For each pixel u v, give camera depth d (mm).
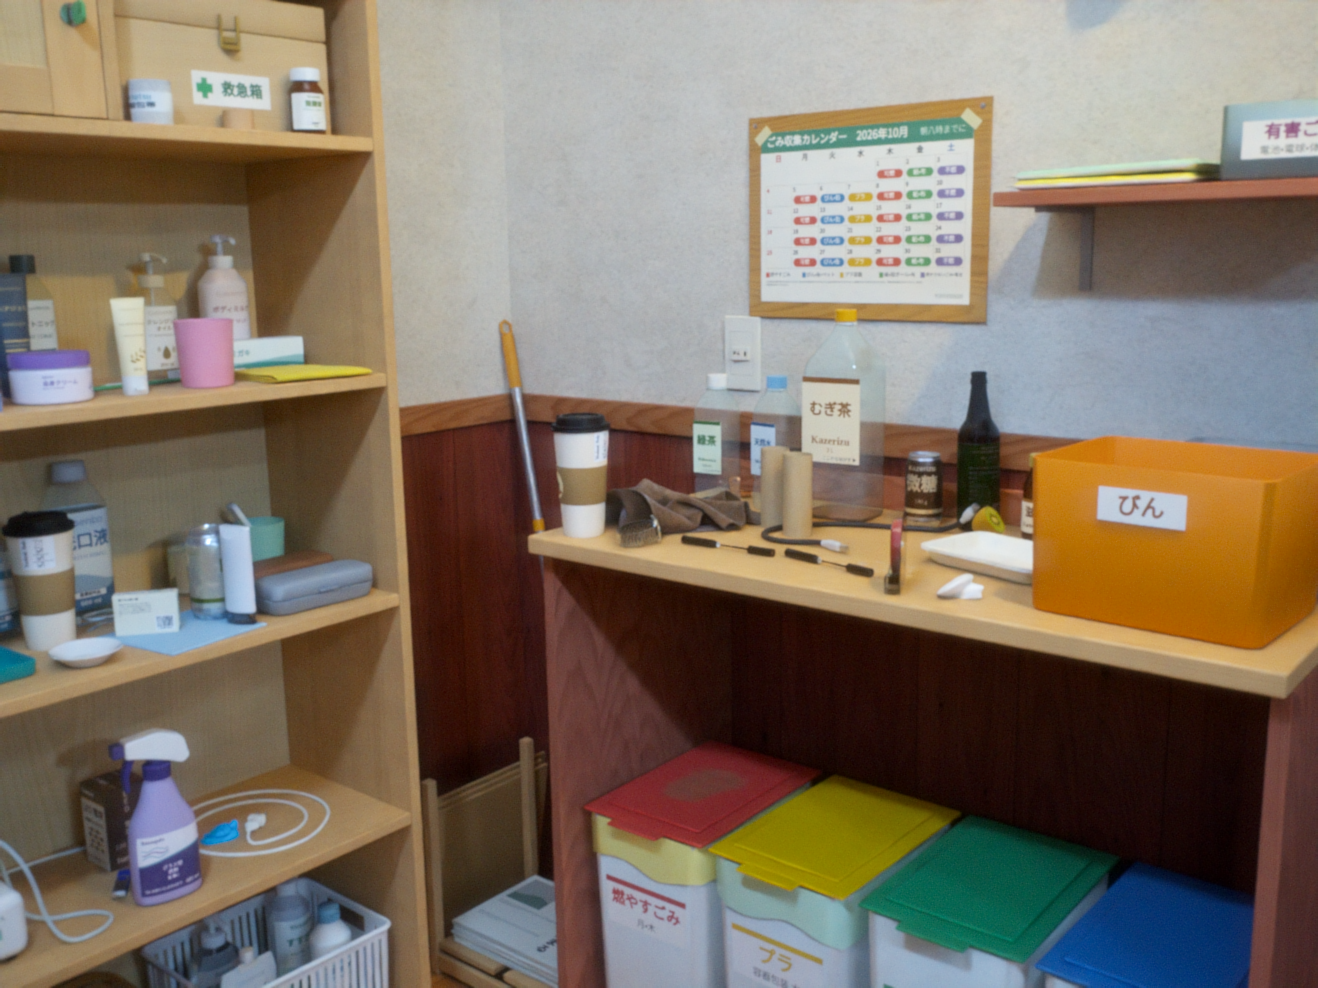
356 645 1932
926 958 1562
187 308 1877
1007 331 1791
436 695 2363
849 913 1645
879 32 1844
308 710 2043
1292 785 1243
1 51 1354
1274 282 1561
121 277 1794
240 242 1932
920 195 1834
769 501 1806
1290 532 1258
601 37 2173
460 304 2318
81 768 1826
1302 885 1331
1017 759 1875
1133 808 1773
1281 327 1564
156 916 1622
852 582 1521
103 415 1476
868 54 1861
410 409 2231
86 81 1420
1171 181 1460
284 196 1873
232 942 2054
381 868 1982
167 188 1833
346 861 2041
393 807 1928
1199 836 1720
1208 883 1639
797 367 2024
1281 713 1214
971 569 1552
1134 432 1699
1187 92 1591
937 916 1565
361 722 1955
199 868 1684
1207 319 1618
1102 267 1692
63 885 1706
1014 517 1804
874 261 1898
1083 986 1435
